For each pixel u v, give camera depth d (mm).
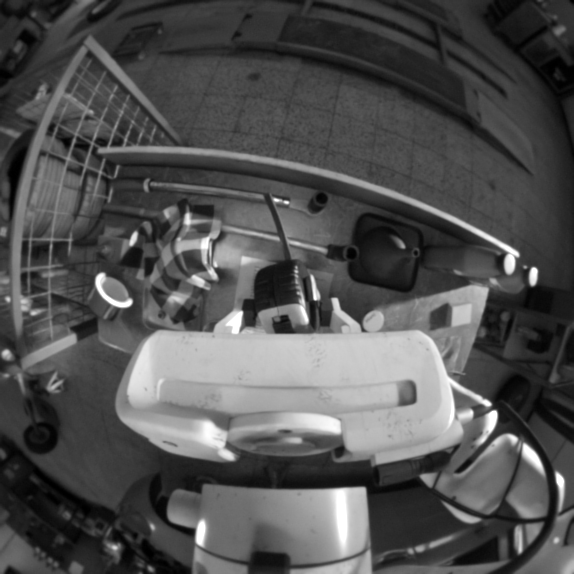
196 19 948
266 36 965
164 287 424
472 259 325
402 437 83
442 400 94
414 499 1113
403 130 1221
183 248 369
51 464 1682
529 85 1041
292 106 1187
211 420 89
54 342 445
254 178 457
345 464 1618
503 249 406
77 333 548
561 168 1233
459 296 512
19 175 635
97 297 379
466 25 869
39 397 1472
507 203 1309
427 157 1253
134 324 497
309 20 927
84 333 584
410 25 1011
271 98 1173
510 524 549
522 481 125
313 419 85
